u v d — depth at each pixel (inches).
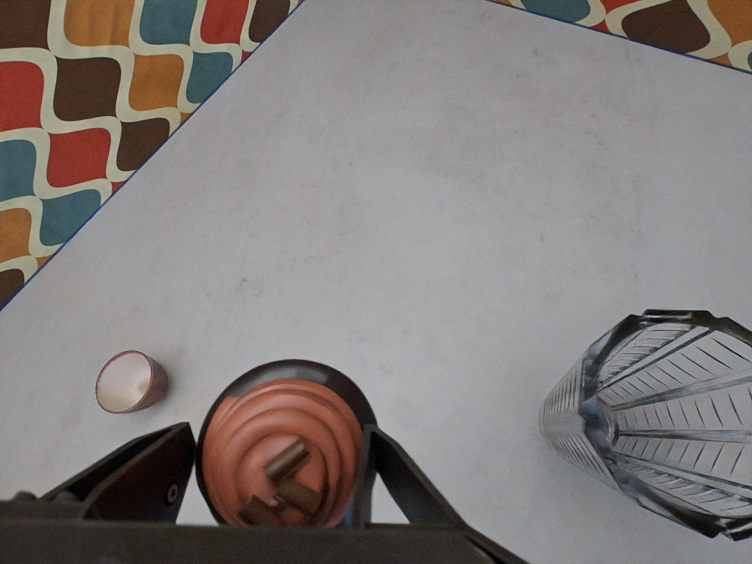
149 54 23.98
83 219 25.94
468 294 19.80
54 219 24.51
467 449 17.24
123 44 22.62
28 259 24.51
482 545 3.39
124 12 21.87
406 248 21.36
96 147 24.30
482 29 26.36
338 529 2.30
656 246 19.03
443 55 26.11
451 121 23.99
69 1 19.79
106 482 3.68
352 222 22.57
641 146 21.13
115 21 21.75
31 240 24.08
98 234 25.66
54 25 19.81
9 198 22.06
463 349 18.85
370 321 20.19
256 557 2.17
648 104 22.00
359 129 25.04
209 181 25.66
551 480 16.27
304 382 5.11
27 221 23.37
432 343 19.21
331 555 2.17
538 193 21.18
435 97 24.91
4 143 20.64
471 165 22.58
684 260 18.56
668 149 20.79
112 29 21.83
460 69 25.40
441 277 20.39
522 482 16.42
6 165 21.18
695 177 19.96
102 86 22.87
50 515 2.59
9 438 21.36
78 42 20.93
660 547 14.86
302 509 4.29
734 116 20.82
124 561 2.18
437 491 3.87
